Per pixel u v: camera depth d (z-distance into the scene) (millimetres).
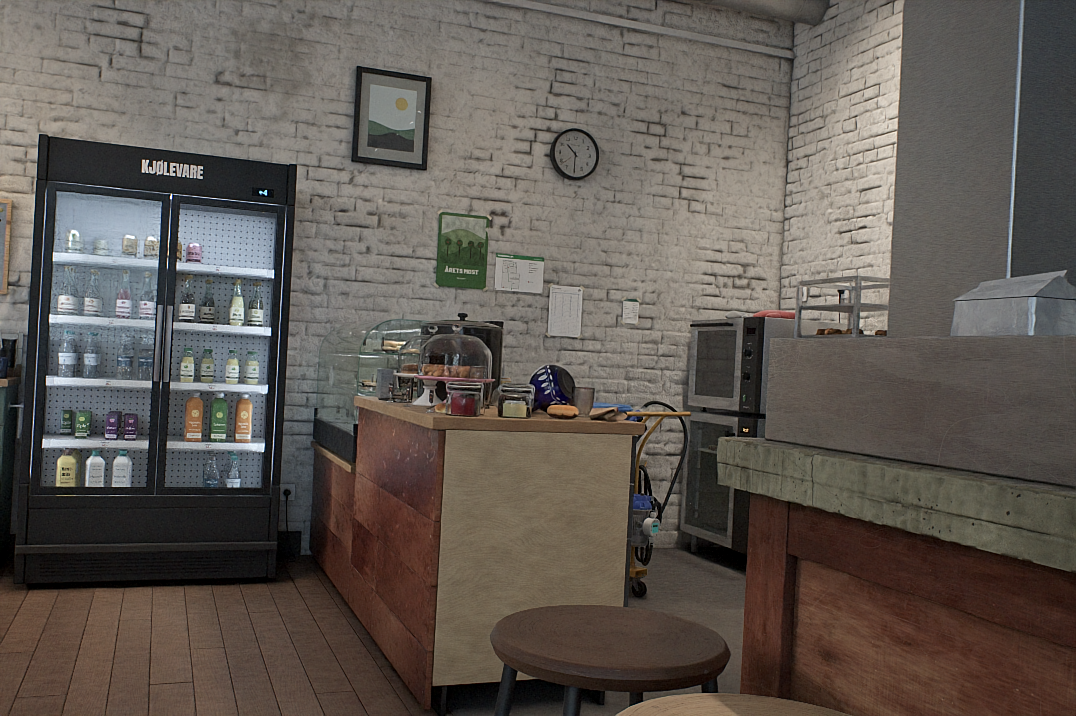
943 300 1396
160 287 4450
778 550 1390
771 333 5421
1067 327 1147
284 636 3791
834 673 1295
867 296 5613
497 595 3072
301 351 5327
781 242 6399
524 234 5767
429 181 5564
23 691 3053
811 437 1355
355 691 3214
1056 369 990
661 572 5375
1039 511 928
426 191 5560
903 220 1480
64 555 4322
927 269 1429
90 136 4946
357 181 5419
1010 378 1043
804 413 1372
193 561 4512
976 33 1364
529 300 5786
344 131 5388
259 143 5234
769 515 1415
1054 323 1141
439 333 3851
